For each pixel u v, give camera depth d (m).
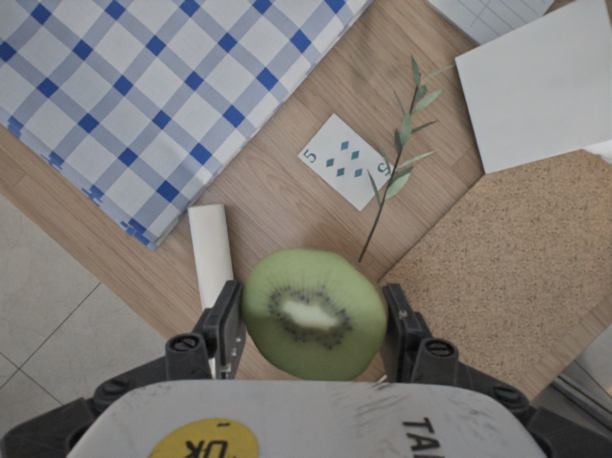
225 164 0.400
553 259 0.421
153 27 0.375
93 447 0.076
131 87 0.379
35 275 1.148
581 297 0.426
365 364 0.143
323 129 0.401
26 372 1.175
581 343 0.435
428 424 0.081
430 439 0.077
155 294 0.412
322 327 0.147
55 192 0.398
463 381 0.116
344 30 0.392
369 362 0.142
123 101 0.380
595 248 0.421
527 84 0.354
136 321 1.172
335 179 0.406
